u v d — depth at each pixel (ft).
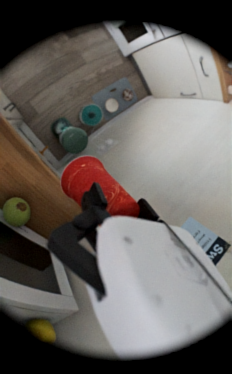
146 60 2.849
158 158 2.050
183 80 2.614
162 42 2.037
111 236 0.245
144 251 0.236
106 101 3.714
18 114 2.213
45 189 1.268
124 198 0.509
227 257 0.882
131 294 0.166
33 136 2.901
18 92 2.558
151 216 0.529
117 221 0.279
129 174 2.131
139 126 3.048
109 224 0.270
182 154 1.863
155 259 0.228
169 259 0.247
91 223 0.335
